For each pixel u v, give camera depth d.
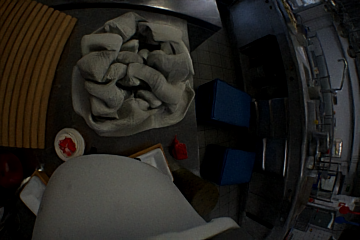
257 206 1.484
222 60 1.657
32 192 0.120
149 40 0.233
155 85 0.231
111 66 0.174
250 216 1.561
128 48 0.223
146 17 0.280
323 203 1.878
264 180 1.437
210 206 0.235
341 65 2.416
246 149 1.753
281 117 1.208
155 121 0.269
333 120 1.670
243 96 1.368
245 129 1.750
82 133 0.216
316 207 2.790
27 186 0.105
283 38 1.010
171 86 0.259
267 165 1.385
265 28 1.161
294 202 0.997
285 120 1.143
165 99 0.254
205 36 0.484
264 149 1.406
